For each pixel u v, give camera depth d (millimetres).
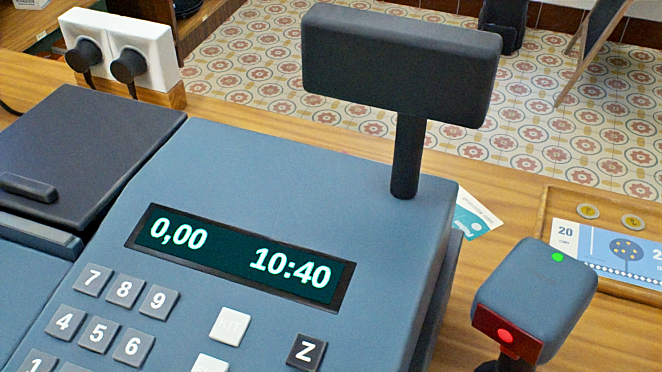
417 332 445
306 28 396
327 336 396
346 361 386
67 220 448
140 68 801
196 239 445
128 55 792
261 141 522
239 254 435
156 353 399
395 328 396
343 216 456
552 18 2973
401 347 389
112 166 493
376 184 482
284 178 487
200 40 2887
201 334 404
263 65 2760
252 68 2740
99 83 866
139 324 411
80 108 553
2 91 904
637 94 2605
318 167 497
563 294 412
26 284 439
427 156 798
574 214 712
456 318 610
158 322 411
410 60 383
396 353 386
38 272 444
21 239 459
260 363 389
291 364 384
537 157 2288
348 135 831
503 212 722
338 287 415
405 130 425
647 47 2898
